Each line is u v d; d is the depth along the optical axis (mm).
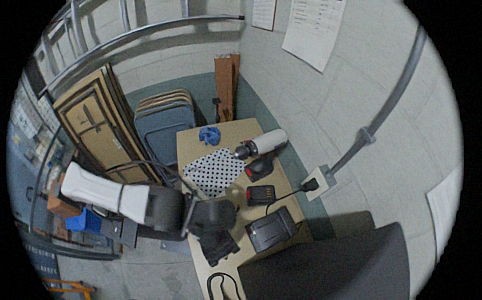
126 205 172
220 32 666
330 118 312
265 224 453
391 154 155
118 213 162
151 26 394
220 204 231
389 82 119
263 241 425
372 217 204
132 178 1209
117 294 647
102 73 479
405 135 116
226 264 412
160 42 600
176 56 723
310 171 448
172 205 217
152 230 621
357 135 238
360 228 238
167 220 198
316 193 369
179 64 779
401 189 131
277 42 406
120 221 430
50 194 330
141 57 627
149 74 751
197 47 717
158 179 1342
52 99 370
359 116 220
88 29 246
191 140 723
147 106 828
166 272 968
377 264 67
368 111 193
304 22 244
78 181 134
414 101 78
